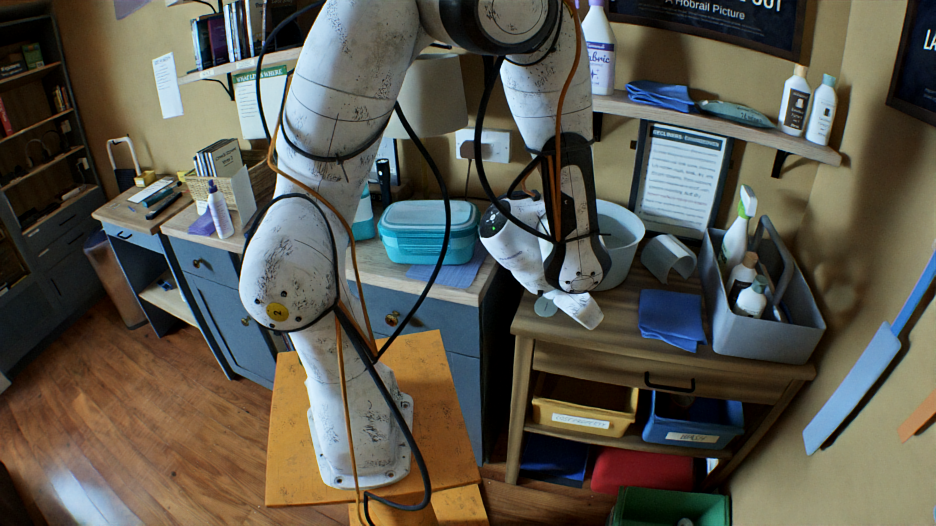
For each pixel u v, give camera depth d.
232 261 1.070
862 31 0.505
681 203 0.973
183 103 1.309
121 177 1.613
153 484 1.088
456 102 0.858
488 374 1.053
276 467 0.530
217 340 1.438
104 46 1.260
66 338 1.688
